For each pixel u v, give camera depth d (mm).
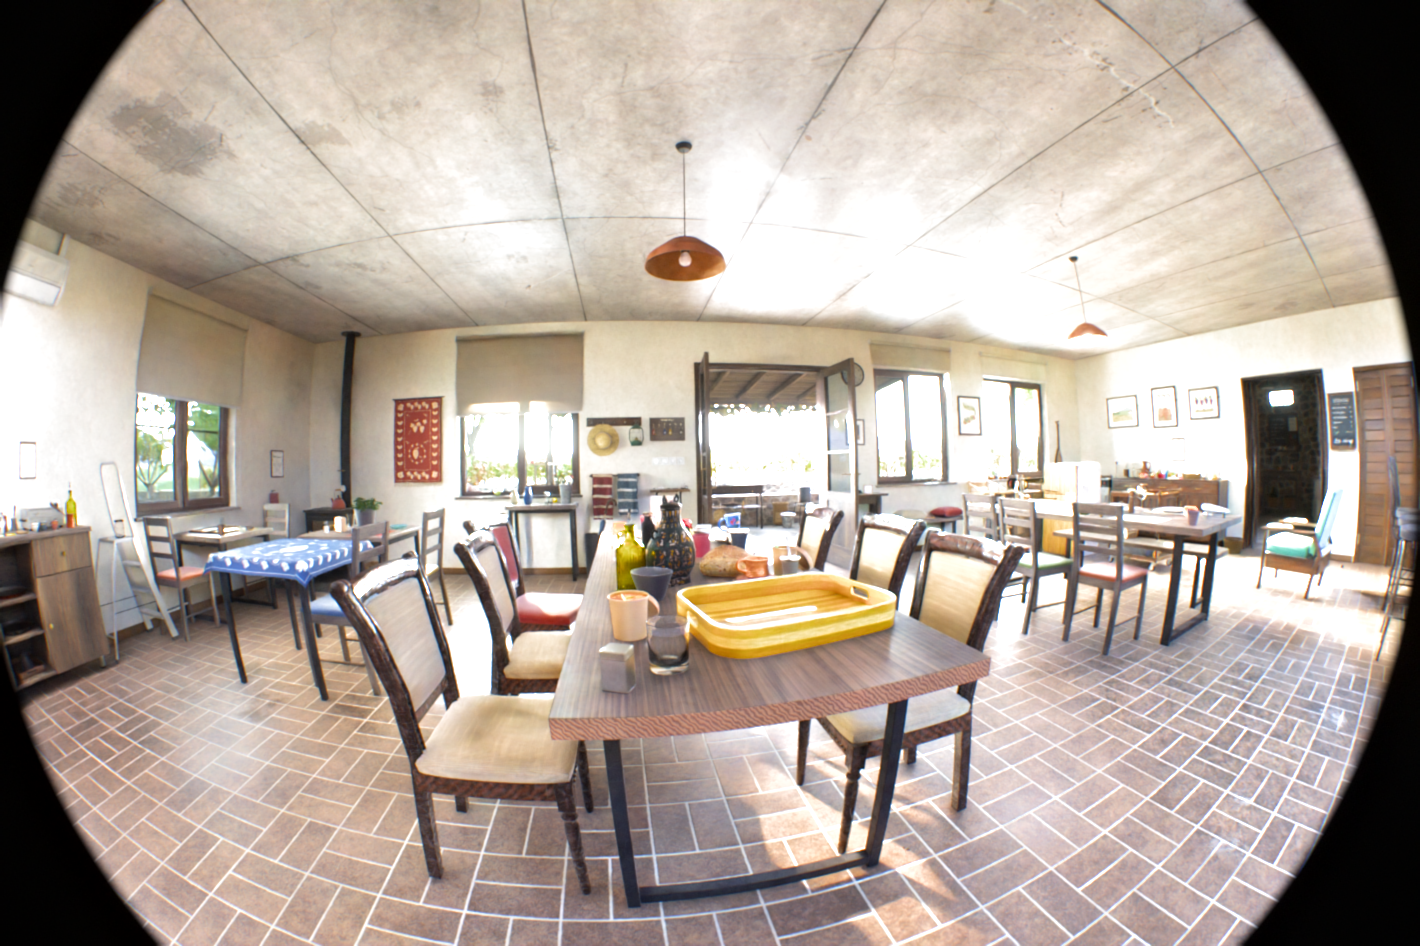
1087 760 1234
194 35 441
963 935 677
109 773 507
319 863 791
